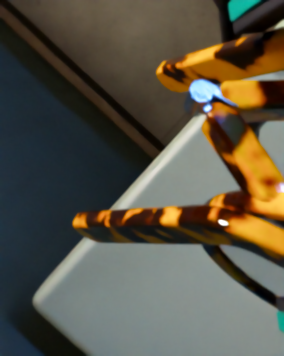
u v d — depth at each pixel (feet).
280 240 0.314
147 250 0.819
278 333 0.829
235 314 0.827
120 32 3.187
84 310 0.826
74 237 1.356
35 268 1.091
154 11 3.177
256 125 0.382
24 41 2.879
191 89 0.322
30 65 2.529
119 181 2.088
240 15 0.367
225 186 0.811
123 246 0.818
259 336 0.830
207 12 3.178
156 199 0.813
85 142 2.169
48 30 3.186
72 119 2.310
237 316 0.827
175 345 0.831
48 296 0.825
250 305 0.826
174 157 0.808
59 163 1.723
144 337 0.830
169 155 0.809
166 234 0.361
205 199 0.813
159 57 3.199
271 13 0.341
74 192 1.615
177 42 3.192
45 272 1.108
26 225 1.211
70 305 0.826
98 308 0.826
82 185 1.721
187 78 0.450
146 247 0.818
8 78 2.065
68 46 3.193
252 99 0.325
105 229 0.402
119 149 2.530
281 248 0.313
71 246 1.301
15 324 0.896
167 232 0.357
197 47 3.194
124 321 0.828
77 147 2.025
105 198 1.792
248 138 0.319
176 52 3.196
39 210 1.327
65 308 0.826
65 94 2.599
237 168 0.320
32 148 1.644
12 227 1.155
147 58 3.199
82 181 1.753
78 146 2.046
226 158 0.325
